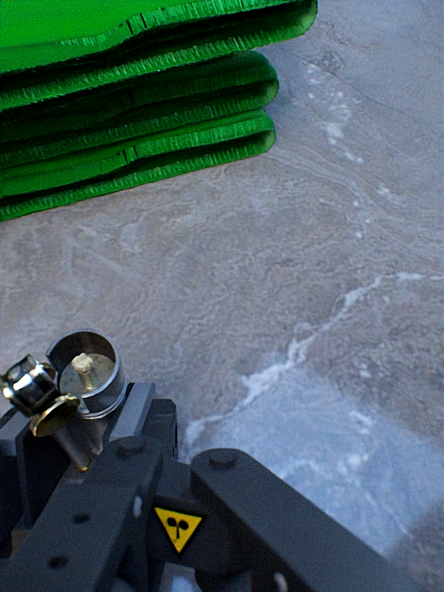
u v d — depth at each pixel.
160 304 0.187
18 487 0.111
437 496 0.158
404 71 0.265
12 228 0.200
